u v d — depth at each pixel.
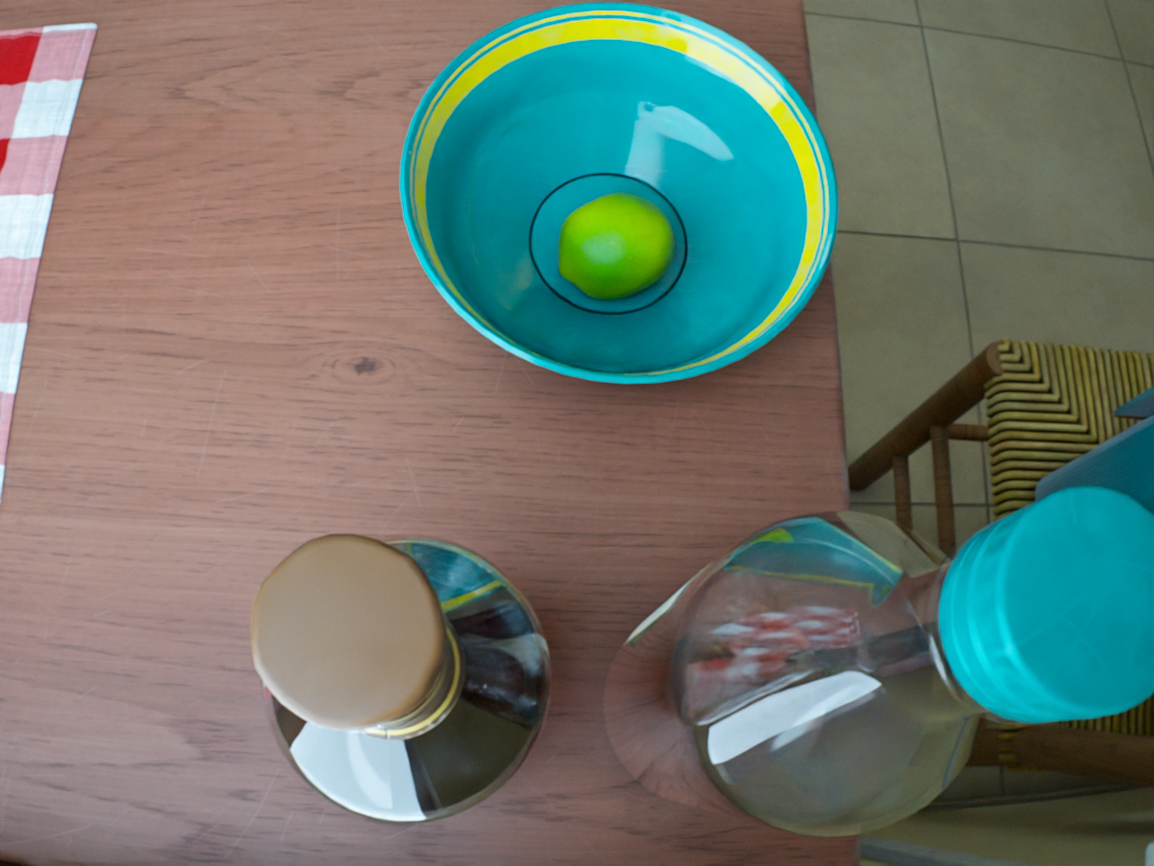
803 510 0.465
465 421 0.466
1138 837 0.678
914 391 1.441
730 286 0.473
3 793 0.402
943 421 1.102
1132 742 0.684
